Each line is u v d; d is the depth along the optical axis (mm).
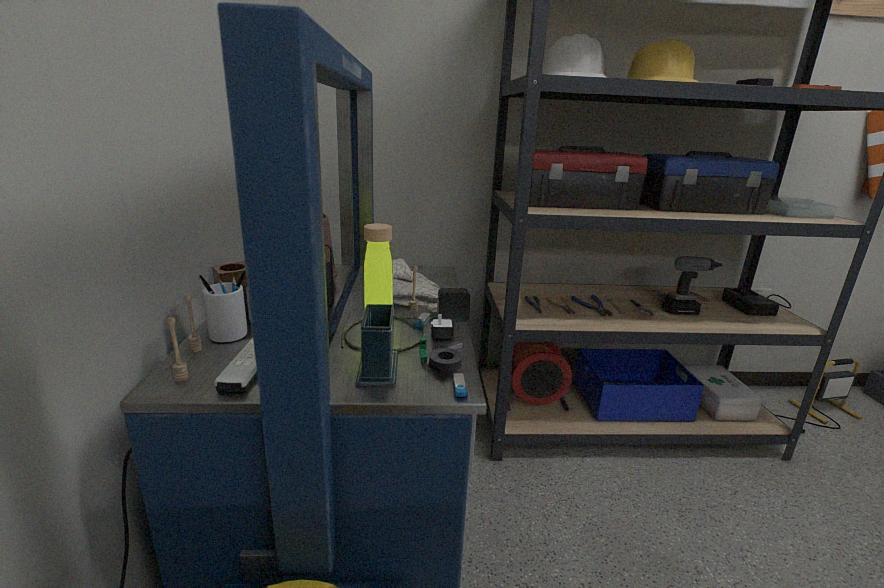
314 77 570
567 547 1442
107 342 803
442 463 780
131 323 870
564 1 1764
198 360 834
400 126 1886
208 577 839
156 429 728
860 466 1854
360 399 743
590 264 2134
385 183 1960
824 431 2061
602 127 1929
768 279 2208
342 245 1366
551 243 2089
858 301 2274
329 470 734
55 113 676
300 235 585
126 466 793
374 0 1730
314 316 624
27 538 644
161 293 971
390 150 1916
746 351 2338
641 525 1534
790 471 1809
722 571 1387
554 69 1496
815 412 2199
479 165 1955
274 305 615
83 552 755
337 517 808
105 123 785
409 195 1982
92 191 757
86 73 738
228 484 771
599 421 1857
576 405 1955
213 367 814
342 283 1240
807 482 1756
